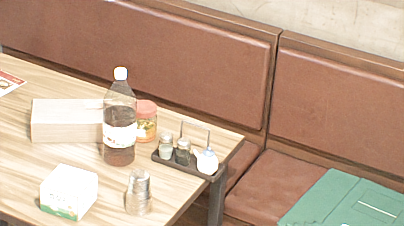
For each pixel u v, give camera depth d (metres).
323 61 3.046
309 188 3.155
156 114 2.988
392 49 3.004
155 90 3.429
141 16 3.300
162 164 2.760
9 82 3.090
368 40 3.029
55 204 2.511
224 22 3.192
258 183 3.161
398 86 2.954
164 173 2.723
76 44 3.506
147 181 2.510
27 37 3.608
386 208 3.088
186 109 3.451
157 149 2.793
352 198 3.119
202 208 3.168
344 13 3.024
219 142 2.876
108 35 3.412
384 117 3.028
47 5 3.483
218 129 2.936
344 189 3.161
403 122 3.004
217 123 3.413
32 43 3.610
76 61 3.546
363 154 3.133
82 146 2.813
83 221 2.518
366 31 3.017
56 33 3.527
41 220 2.511
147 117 2.796
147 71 3.405
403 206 3.103
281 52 3.098
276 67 3.137
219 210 3.019
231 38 3.164
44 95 3.043
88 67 3.532
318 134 3.180
